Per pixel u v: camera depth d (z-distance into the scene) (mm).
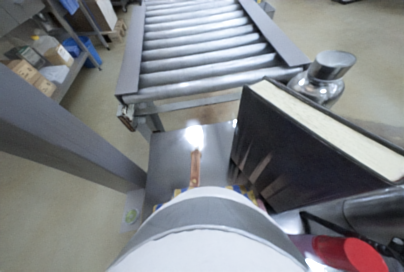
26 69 1197
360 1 2444
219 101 550
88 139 230
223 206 50
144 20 656
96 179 282
